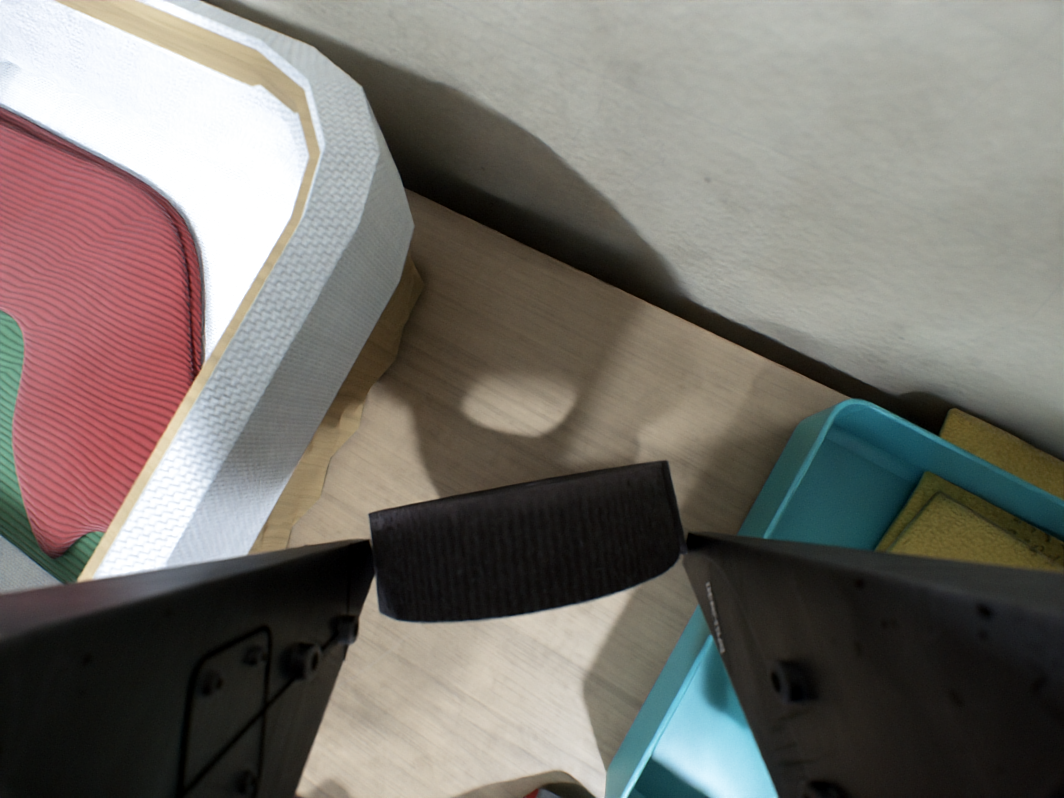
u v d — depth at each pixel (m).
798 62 0.087
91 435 0.182
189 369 0.189
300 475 0.162
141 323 0.191
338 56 0.164
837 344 0.173
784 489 0.143
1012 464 0.156
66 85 0.214
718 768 0.155
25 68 0.221
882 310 0.141
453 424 0.184
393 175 0.130
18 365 0.198
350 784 0.170
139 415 0.183
